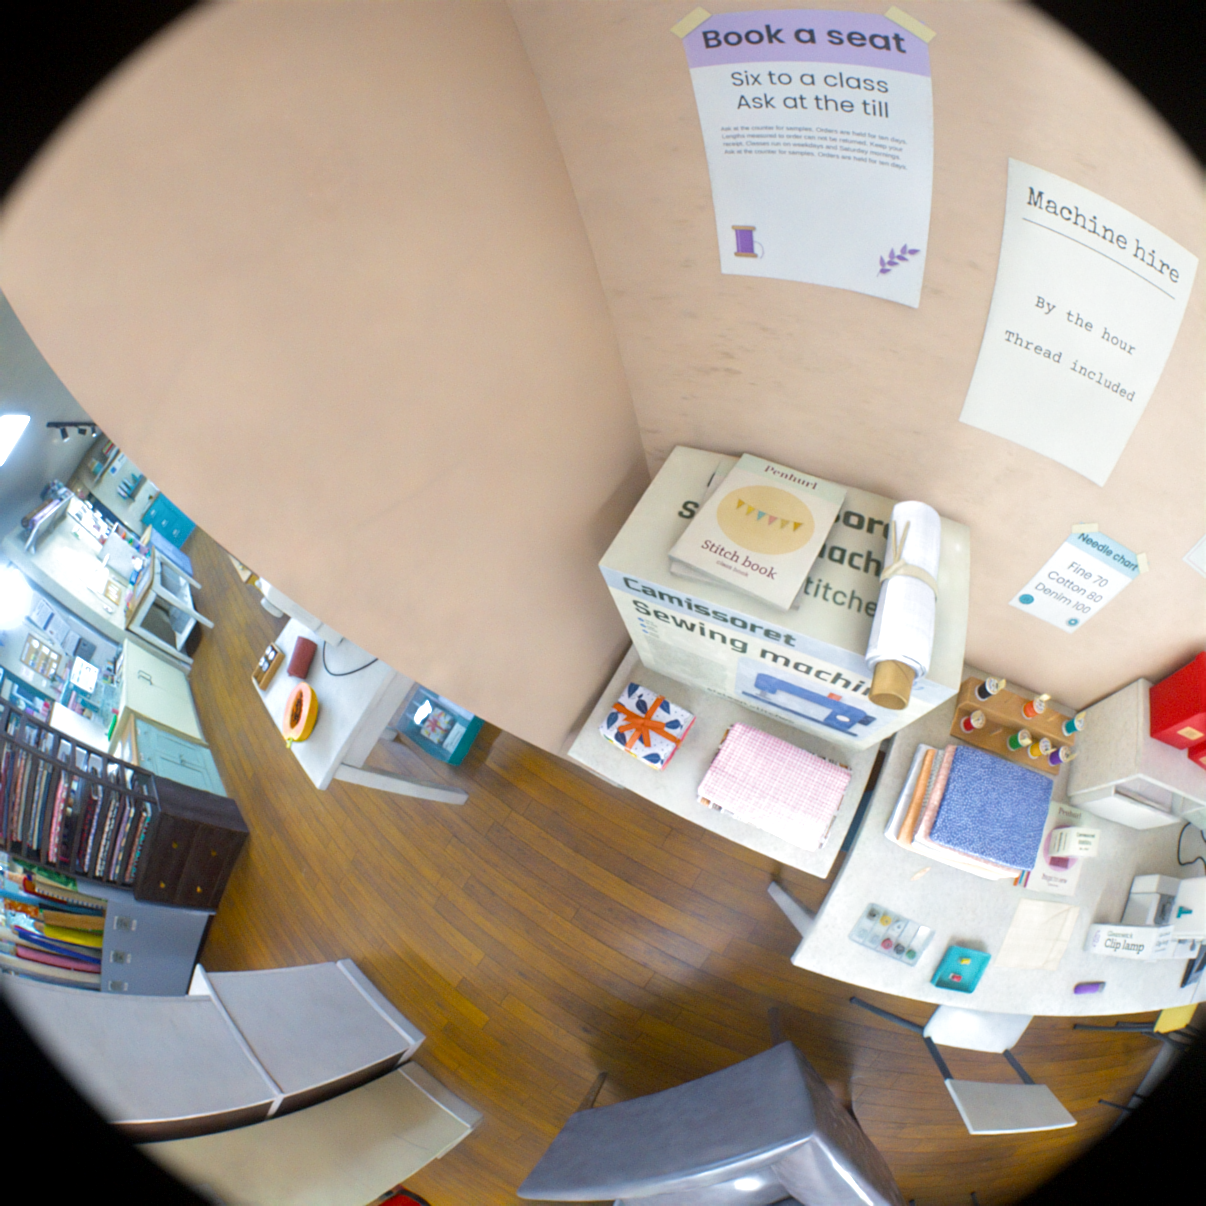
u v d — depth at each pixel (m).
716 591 0.448
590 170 0.284
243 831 1.470
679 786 0.662
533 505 0.488
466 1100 0.696
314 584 0.280
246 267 0.134
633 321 0.459
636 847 1.238
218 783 1.695
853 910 0.470
